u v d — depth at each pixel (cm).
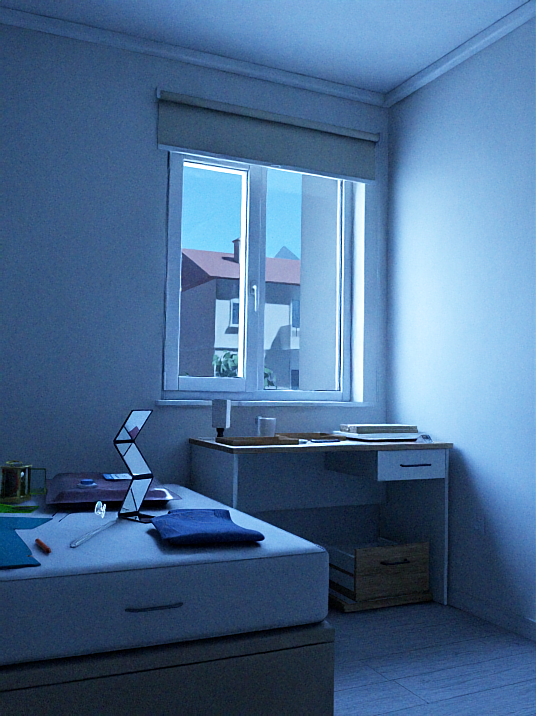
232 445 277.9
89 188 305.9
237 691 171.7
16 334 290.7
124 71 314.6
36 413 292.9
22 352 291.4
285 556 180.7
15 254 291.7
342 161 360.4
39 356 294.3
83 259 303.7
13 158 292.6
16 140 293.4
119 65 313.7
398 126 366.8
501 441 290.2
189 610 168.3
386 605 306.8
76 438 299.6
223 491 280.7
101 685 157.6
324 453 342.3
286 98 349.8
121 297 310.3
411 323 350.6
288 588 179.8
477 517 300.3
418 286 346.4
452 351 321.0
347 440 320.9
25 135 295.1
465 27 299.4
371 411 364.3
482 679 231.2
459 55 315.0
